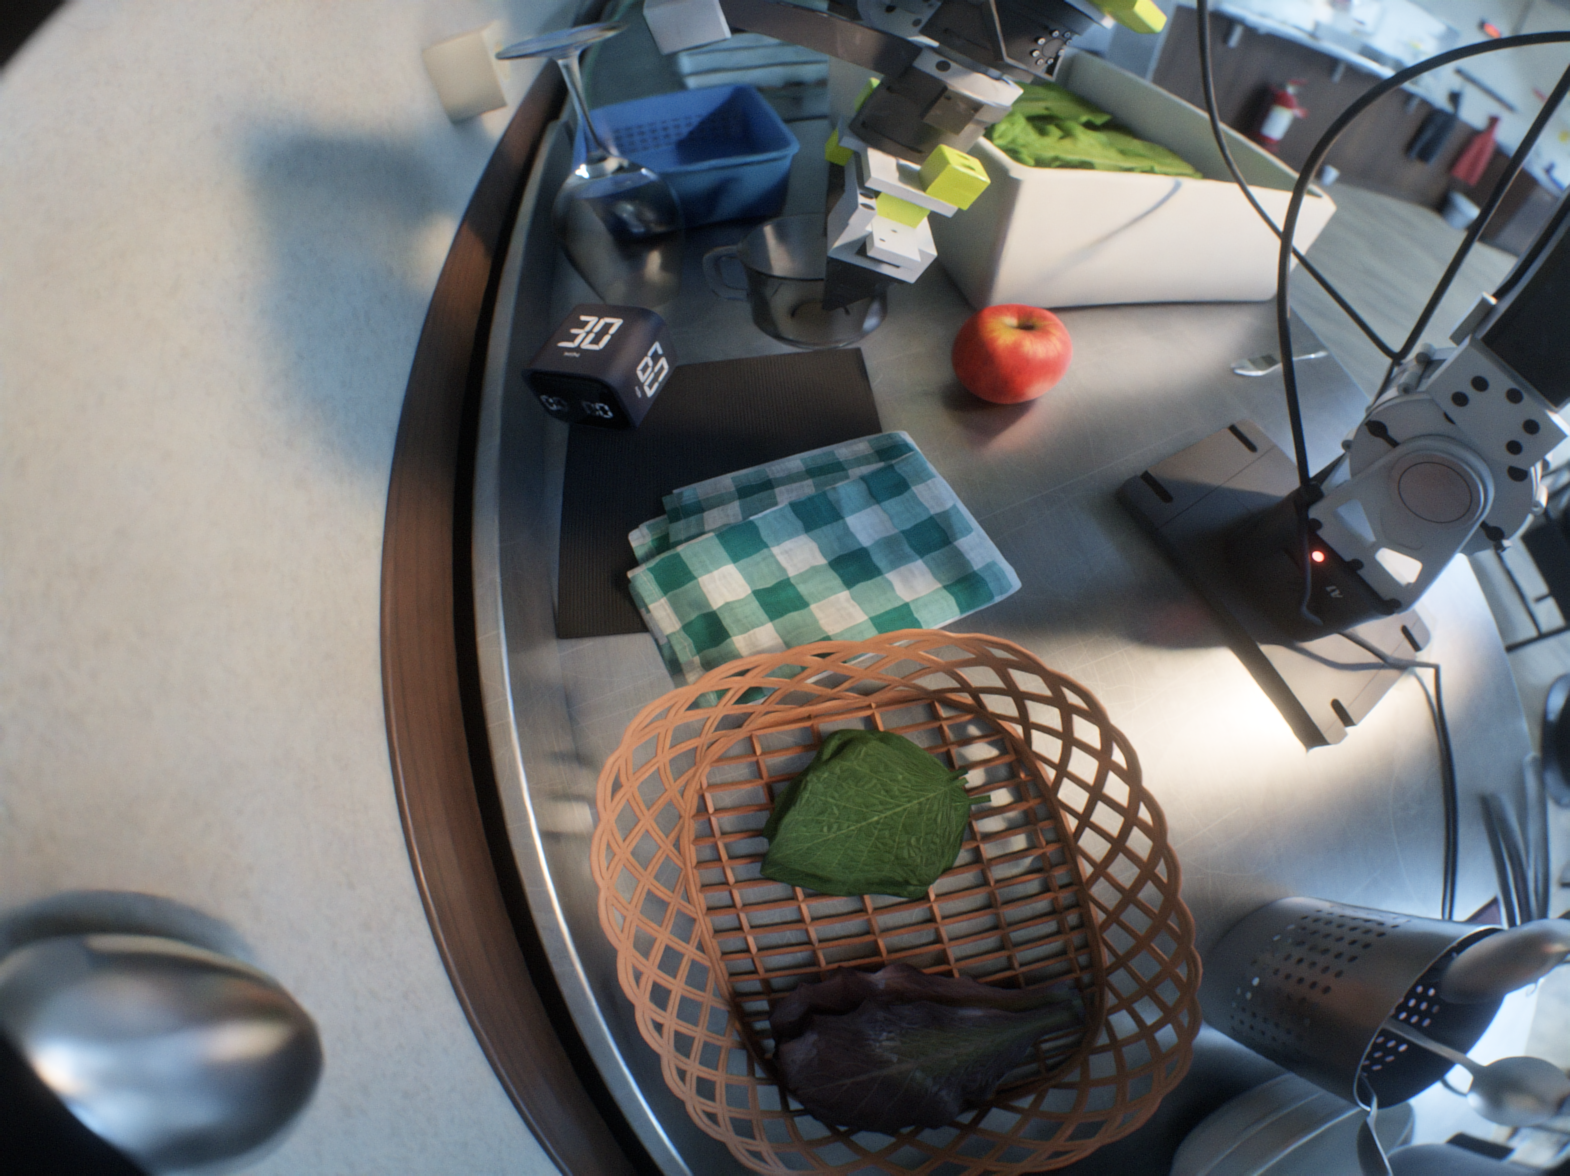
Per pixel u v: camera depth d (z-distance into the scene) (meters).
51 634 0.051
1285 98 1.641
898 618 0.269
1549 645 1.113
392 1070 0.079
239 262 0.115
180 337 0.095
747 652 0.264
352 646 0.166
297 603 0.143
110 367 0.070
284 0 0.067
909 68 0.189
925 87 0.193
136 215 0.063
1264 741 0.265
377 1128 0.054
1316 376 0.378
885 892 0.231
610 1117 0.150
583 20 0.717
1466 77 1.165
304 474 0.157
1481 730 0.257
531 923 0.203
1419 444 0.160
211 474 0.112
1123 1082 0.158
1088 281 0.363
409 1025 0.100
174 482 0.097
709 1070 0.164
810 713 0.269
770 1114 0.160
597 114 0.437
